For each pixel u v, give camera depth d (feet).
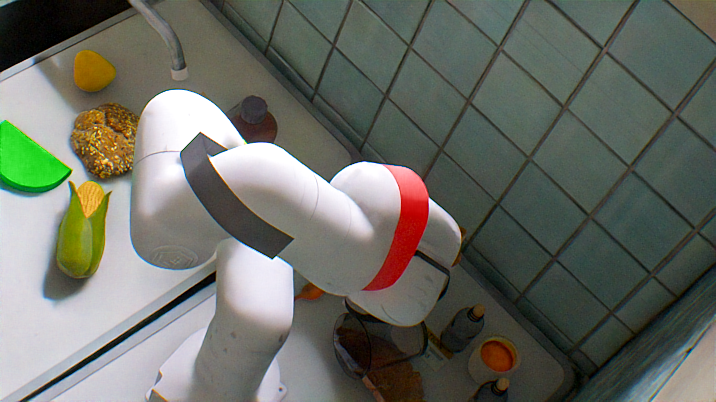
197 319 4.064
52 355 3.771
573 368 4.392
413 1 4.252
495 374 4.027
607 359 4.235
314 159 4.790
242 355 3.254
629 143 3.701
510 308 4.478
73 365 3.762
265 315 3.169
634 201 3.788
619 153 3.754
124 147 4.421
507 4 3.881
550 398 4.195
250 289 3.215
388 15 4.399
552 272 4.278
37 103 4.579
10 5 4.766
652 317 3.943
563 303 4.304
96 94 4.708
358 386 4.036
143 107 4.732
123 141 4.430
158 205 2.709
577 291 4.210
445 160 4.500
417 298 3.059
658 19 3.400
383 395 3.956
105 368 3.799
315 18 4.769
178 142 2.857
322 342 4.140
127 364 3.838
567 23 3.702
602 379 3.789
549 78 3.871
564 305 4.304
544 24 3.785
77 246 3.936
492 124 4.211
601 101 3.726
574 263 4.159
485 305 4.465
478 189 4.418
